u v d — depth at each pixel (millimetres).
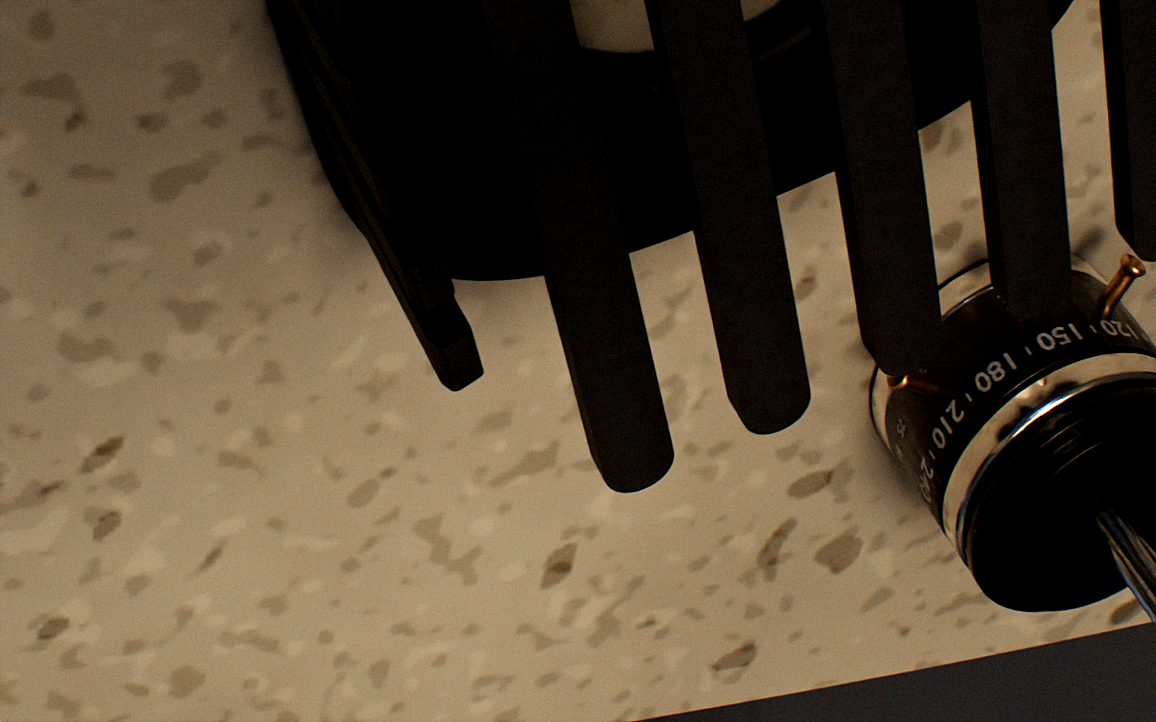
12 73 179
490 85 186
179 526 206
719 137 161
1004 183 170
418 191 166
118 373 196
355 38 162
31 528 202
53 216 187
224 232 191
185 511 205
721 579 227
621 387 170
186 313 195
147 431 200
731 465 220
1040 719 704
